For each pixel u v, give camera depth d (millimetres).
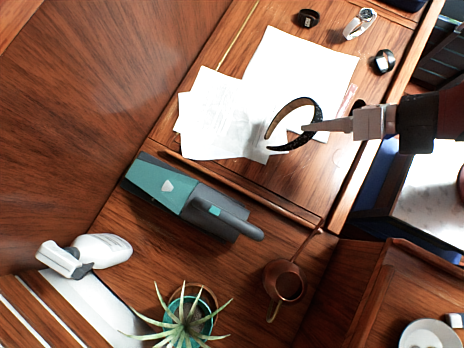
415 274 469
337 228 669
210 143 732
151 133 740
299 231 689
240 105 748
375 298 441
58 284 589
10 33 124
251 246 682
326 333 526
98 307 619
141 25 495
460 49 1086
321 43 793
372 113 451
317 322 580
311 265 673
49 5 322
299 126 737
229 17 810
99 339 528
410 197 745
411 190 749
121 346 569
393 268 444
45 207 498
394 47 790
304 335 606
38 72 352
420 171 759
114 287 664
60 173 490
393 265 472
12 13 120
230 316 651
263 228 691
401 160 998
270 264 645
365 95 761
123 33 462
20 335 408
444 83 1247
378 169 1058
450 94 411
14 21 123
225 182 686
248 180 726
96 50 425
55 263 422
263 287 664
